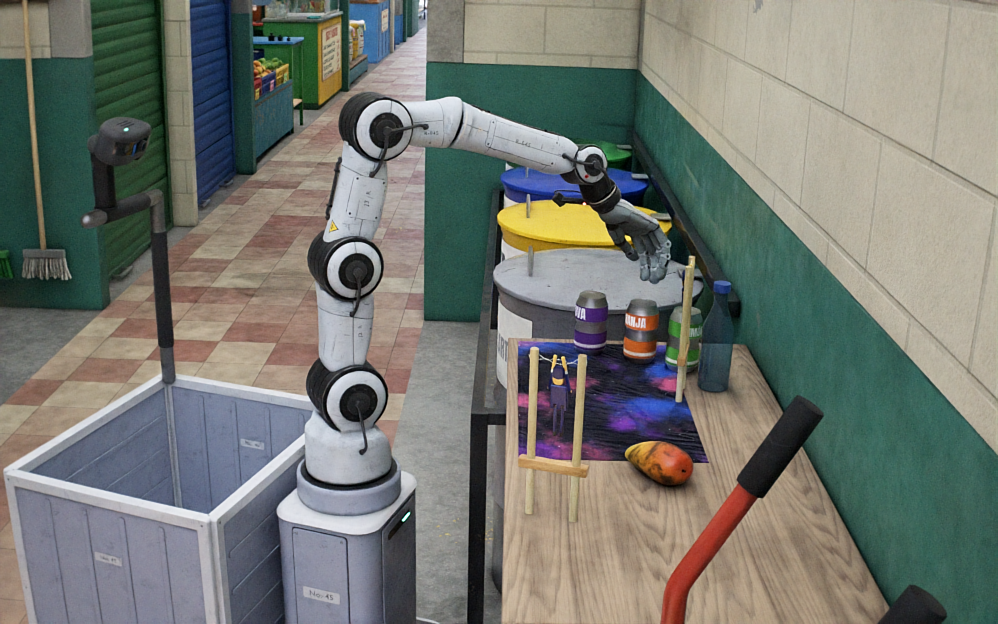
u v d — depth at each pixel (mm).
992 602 1108
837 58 1742
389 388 4221
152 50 5992
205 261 5764
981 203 1181
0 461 3483
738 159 2514
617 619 1373
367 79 13493
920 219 1368
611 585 1448
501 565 2855
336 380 1959
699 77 3068
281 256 5899
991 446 1135
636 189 3692
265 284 5417
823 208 1812
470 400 4139
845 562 1514
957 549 1210
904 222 1426
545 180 3730
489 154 2005
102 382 4158
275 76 8844
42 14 4532
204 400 2464
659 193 3591
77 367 4291
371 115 1840
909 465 1377
